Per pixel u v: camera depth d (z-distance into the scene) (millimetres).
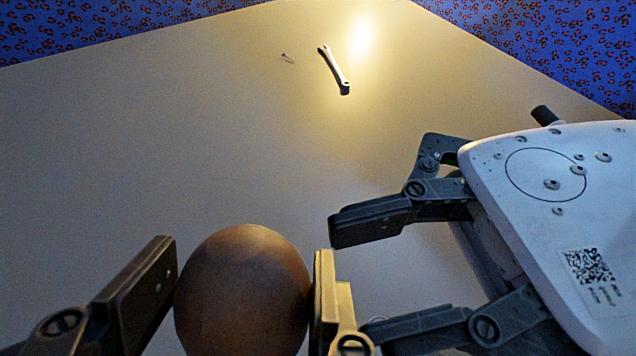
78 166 467
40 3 561
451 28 868
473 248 162
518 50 782
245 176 485
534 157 136
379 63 722
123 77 604
